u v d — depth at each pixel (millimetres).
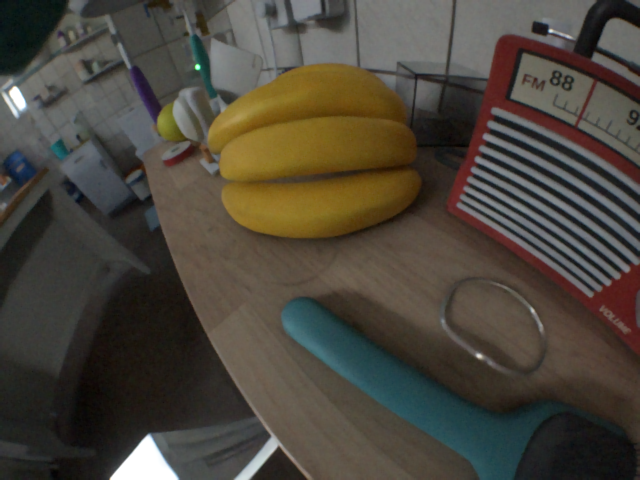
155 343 907
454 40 185
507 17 125
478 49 173
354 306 115
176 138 310
